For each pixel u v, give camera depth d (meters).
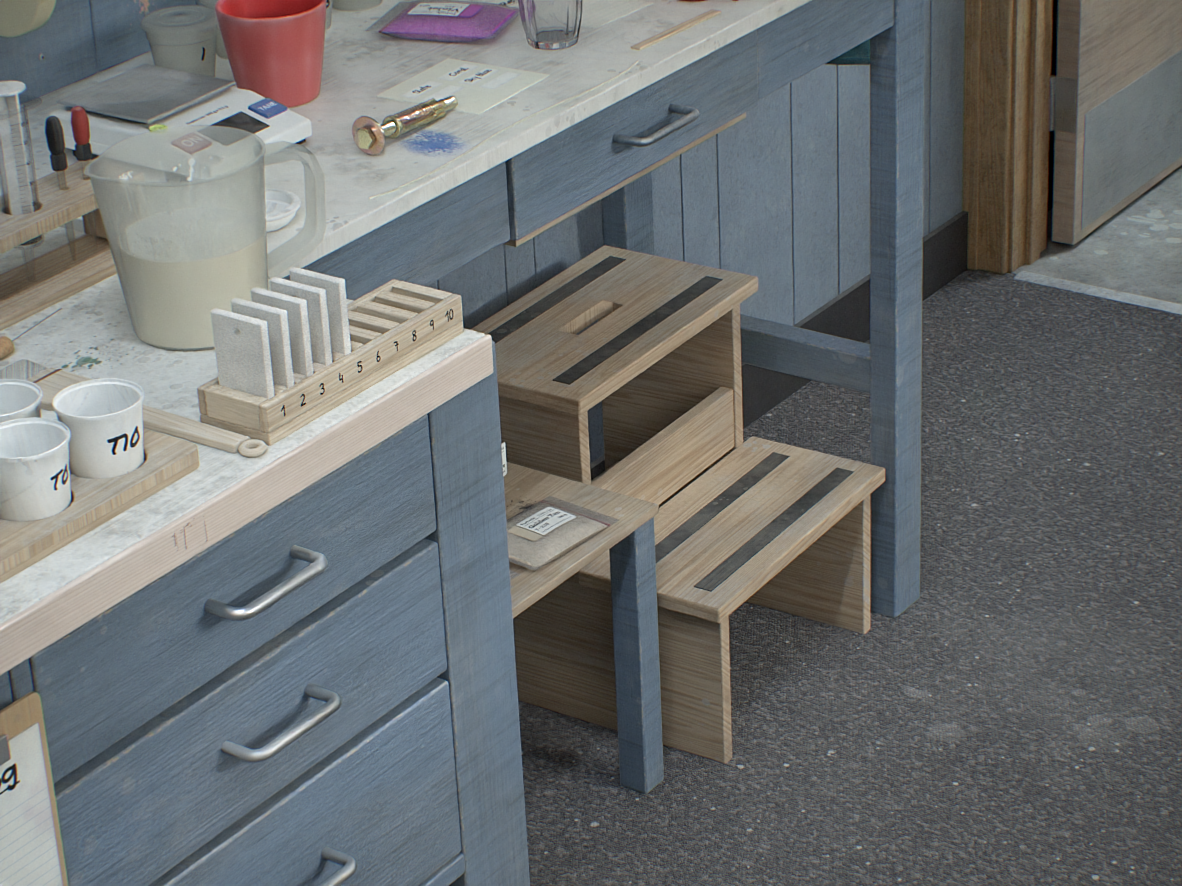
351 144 2.633
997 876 3.090
